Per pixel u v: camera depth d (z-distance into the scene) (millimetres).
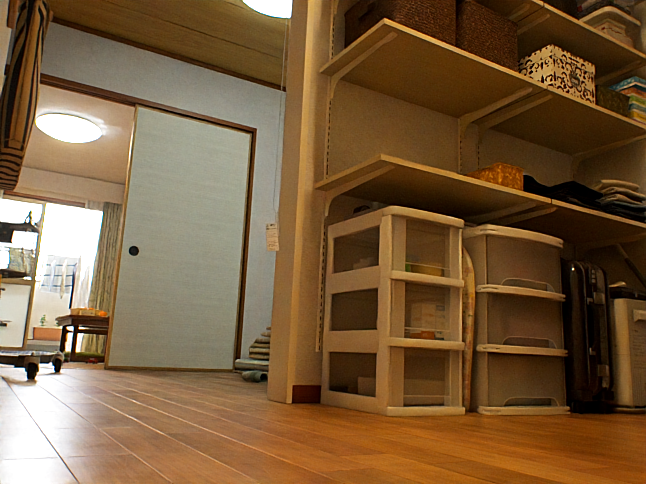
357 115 2284
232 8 3850
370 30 1923
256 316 4505
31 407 1463
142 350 4046
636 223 2425
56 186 7677
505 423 1606
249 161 4708
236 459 889
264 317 4539
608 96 2530
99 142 6517
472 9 2164
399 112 2402
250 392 2366
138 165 4232
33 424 1164
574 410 2063
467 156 2572
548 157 2870
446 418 1670
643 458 1087
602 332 2139
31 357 2518
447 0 2093
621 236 2637
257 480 750
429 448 1089
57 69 4018
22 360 2582
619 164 2845
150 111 4343
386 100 2375
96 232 7831
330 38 2268
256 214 4642
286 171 2177
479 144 2597
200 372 4184
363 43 1982
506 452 1083
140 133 4277
